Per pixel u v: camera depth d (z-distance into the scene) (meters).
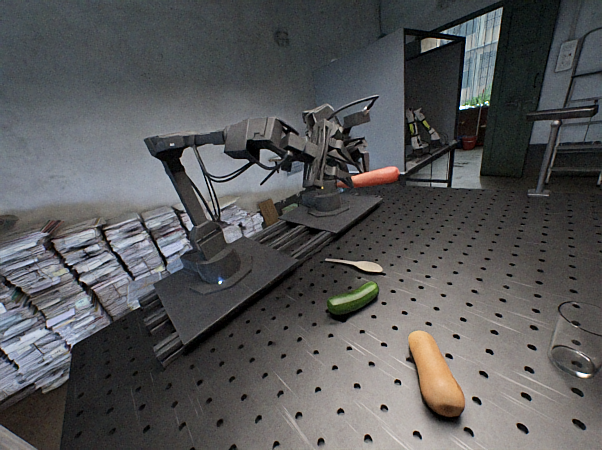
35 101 1.451
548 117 0.774
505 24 2.620
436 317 0.485
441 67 2.521
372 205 1.002
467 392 0.355
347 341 0.477
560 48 2.417
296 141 0.430
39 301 1.377
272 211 2.783
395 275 0.630
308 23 2.706
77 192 1.660
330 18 2.912
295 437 0.348
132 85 1.751
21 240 1.322
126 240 1.609
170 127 1.970
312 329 0.522
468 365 0.389
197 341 0.554
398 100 1.770
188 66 1.973
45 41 1.433
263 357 0.483
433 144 2.488
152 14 1.750
